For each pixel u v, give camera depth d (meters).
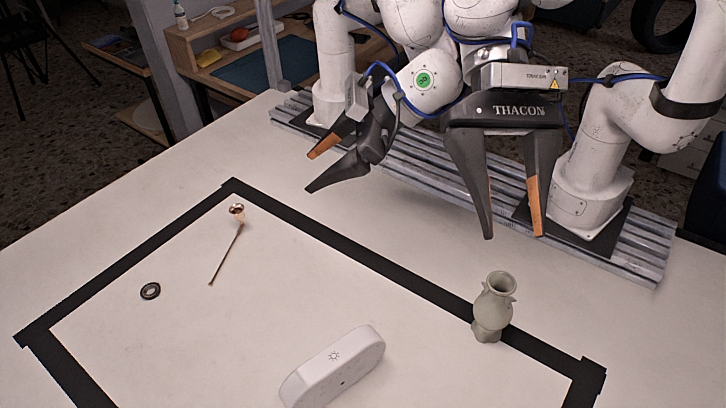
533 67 0.454
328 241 0.832
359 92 0.636
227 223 0.870
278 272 0.781
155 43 1.506
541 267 0.780
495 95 0.494
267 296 0.744
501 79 0.447
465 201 0.881
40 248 0.828
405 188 0.937
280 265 0.792
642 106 0.580
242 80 1.472
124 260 0.804
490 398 0.615
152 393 0.625
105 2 4.226
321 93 0.988
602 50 3.279
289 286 0.759
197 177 0.974
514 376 0.637
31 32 3.735
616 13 3.815
